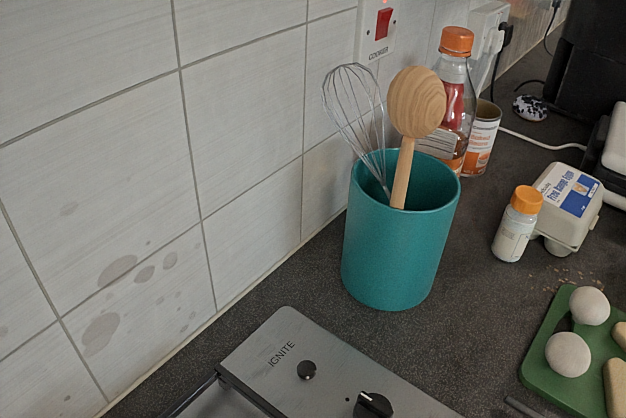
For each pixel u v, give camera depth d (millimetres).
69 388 360
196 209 407
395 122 362
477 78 957
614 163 642
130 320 393
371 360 466
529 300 544
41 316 309
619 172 646
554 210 575
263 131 438
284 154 484
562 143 855
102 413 403
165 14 292
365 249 478
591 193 608
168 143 346
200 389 400
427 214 429
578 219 563
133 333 404
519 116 931
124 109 299
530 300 544
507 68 1137
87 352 363
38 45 231
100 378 389
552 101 951
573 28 838
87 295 340
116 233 340
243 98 394
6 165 245
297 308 521
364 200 446
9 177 249
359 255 490
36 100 244
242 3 343
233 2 335
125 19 269
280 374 448
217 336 485
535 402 437
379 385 444
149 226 367
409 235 445
